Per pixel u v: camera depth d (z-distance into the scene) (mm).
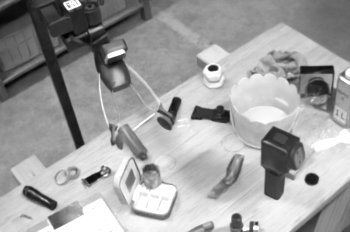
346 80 1465
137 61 2958
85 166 1575
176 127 1644
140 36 3104
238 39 3001
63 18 1164
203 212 1429
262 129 1481
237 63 1811
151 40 3070
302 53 1813
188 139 1607
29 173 1613
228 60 1825
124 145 1616
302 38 1866
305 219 1391
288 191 1445
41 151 2584
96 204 1474
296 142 1273
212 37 3034
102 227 1422
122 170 1386
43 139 2636
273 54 1785
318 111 1629
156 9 3267
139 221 1429
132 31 3144
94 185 1525
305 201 1418
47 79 2935
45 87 2892
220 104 1690
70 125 2108
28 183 1552
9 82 2952
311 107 1643
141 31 3135
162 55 2971
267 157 1301
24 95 2867
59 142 2612
